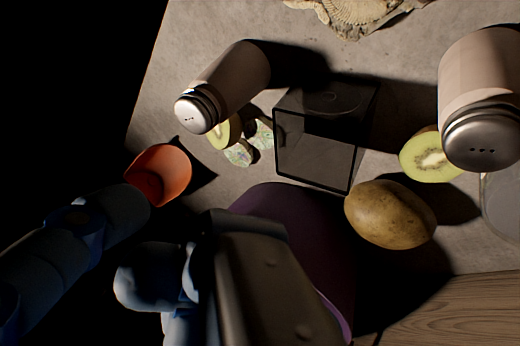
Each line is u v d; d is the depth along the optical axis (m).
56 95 2.442
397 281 0.463
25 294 0.068
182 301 0.086
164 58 0.373
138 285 0.082
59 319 0.902
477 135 0.154
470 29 0.215
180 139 0.477
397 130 0.294
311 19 0.260
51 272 0.075
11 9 1.935
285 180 0.426
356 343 0.441
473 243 0.346
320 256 0.346
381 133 0.304
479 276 0.369
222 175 0.491
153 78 0.408
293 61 0.295
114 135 2.455
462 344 0.330
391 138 0.303
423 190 0.328
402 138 0.297
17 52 2.108
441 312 0.374
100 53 1.825
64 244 0.081
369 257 0.458
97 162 3.003
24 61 2.110
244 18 0.288
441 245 0.372
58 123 2.795
